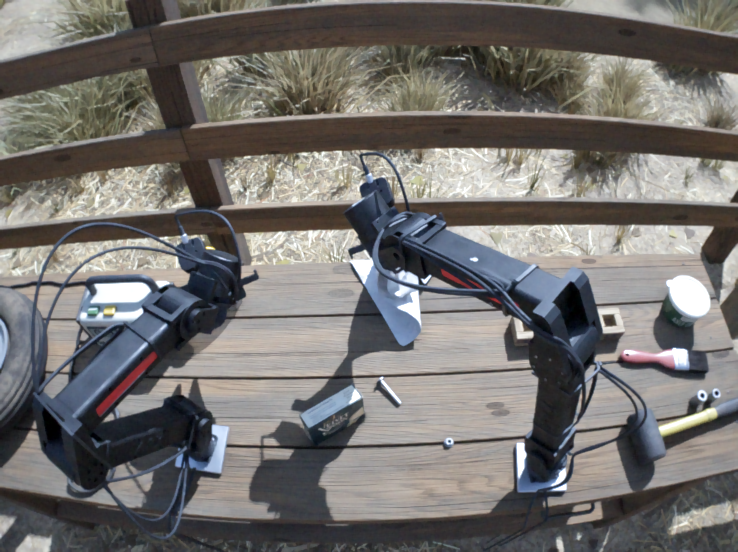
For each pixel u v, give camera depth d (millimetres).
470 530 1330
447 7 1199
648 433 833
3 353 895
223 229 1892
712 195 2455
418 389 966
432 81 2757
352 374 988
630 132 1527
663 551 1455
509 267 601
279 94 2760
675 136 1526
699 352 969
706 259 2196
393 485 860
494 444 898
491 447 895
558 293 546
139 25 1207
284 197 2457
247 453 896
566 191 2455
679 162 2607
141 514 1349
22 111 2699
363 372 990
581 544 1508
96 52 1228
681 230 2304
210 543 1545
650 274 1108
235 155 1599
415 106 2658
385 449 900
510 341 1020
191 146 1555
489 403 945
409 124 1523
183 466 867
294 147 1584
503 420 924
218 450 887
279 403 954
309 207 1812
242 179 2542
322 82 2700
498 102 2888
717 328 1015
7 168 1541
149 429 680
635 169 2559
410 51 2920
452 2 1189
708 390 929
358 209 739
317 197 2451
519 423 919
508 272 595
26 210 2501
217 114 2529
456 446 899
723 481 1576
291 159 2617
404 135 1558
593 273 1113
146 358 620
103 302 949
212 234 1953
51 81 1281
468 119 1507
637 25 1198
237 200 2456
